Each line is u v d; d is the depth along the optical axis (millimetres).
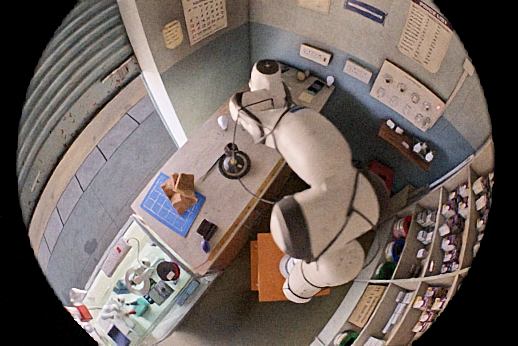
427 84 792
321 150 276
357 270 278
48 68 422
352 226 265
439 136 947
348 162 289
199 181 956
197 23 904
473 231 421
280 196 1857
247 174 974
